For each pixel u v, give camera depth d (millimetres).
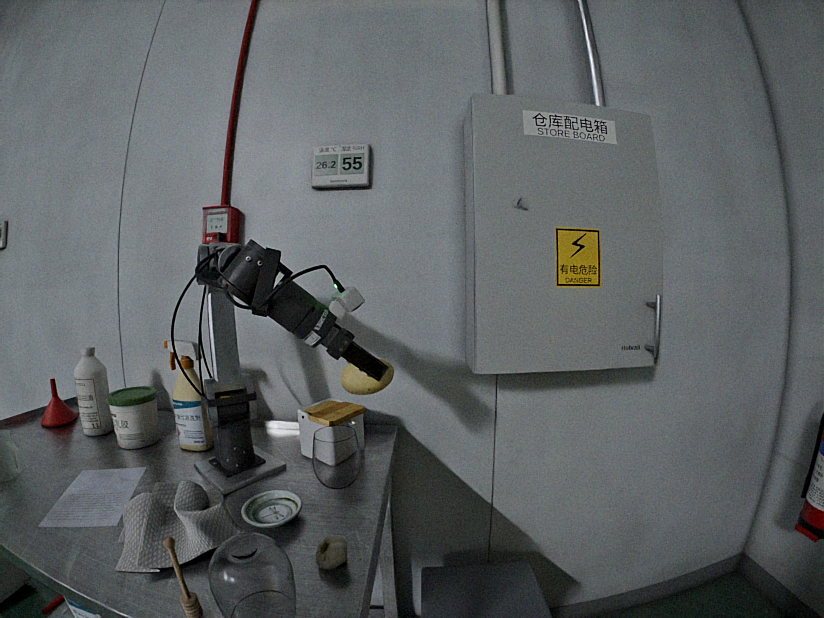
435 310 822
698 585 897
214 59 770
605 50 800
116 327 800
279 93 784
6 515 254
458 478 845
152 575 279
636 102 810
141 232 790
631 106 810
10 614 412
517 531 858
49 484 373
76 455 495
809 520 567
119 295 796
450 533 853
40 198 766
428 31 786
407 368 827
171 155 782
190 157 785
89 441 568
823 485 553
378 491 546
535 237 670
